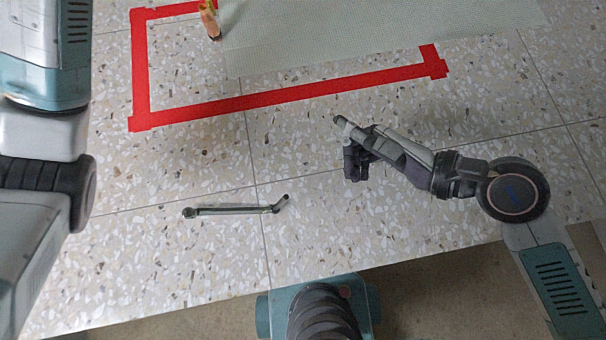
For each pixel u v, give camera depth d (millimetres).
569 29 621
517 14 632
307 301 696
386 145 398
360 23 626
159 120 559
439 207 508
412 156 389
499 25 624
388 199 513
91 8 307
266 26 624
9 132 303
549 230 327
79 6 291
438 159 380
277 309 970
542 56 601
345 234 495
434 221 501
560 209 507
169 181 523
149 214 506
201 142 546
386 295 1189
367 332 949
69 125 322
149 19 631
